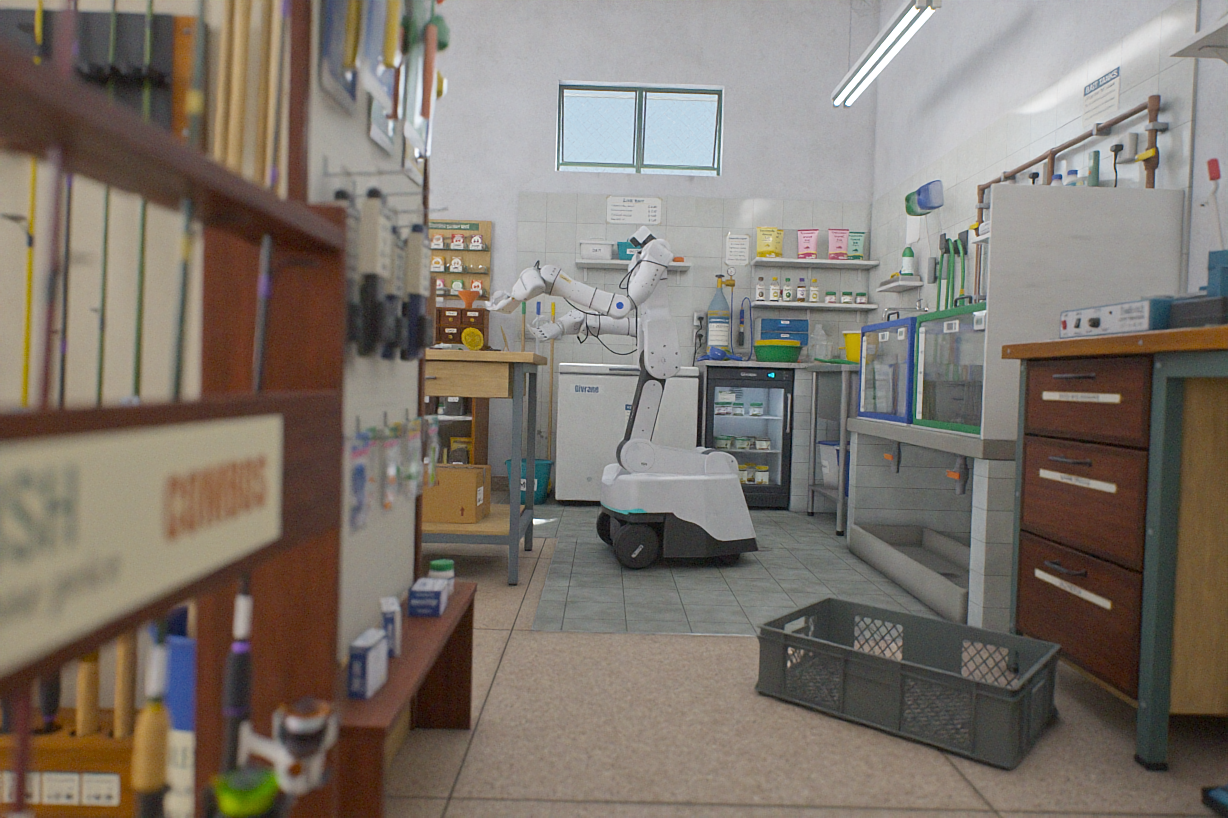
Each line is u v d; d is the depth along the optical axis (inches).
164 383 50.12
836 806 59.21
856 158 215.71
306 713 32.80
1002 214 97.85
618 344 215.79
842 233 209.87
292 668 36.46
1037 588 83.40
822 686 81.97
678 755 66.53
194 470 23.39
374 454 56.36
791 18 214.58
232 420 25.72
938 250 170.65
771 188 215.68
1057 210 97.91
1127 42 109.74
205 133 49.24
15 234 49.79
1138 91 107.14
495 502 196.10
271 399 28.69
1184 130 98.31
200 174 23.27
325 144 44.94
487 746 67.14
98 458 18.92
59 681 47.35
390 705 43.86
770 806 58.94
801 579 127.12
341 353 36.22
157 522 21.52
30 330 47.66
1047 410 82.50
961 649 82.35
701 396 196.53
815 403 187.74
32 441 16.74
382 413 58.09
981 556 99.56
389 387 59.77
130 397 46.98
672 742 68.89
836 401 172.07
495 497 204.13
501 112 214.42
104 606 19.32
